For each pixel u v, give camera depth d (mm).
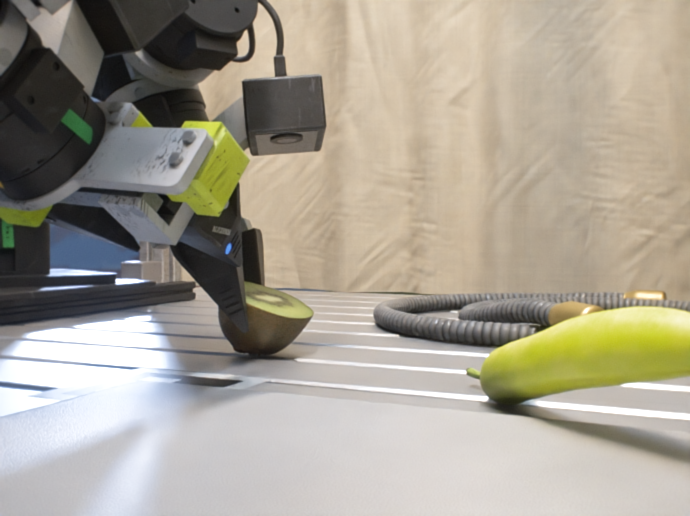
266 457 236
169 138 299
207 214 307
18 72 282
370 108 962
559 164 890
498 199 904
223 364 430
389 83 963
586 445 250
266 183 1033
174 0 349
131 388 341
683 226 834
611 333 243
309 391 356
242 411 297
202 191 294
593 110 859
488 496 201
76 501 197
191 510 190
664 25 827
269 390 358
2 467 225
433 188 938
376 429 270
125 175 297
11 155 296
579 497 200
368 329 589
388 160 967
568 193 884
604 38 849
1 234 679
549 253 899
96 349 485
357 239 969
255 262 492
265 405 307
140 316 680
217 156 297
